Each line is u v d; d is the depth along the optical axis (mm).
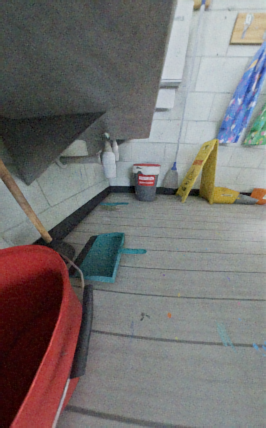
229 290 310
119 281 342
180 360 192
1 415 136
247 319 245
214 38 584
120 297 298
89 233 573
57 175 468
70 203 577
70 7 64
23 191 327
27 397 56
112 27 76
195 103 777
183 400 153
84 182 708
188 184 987
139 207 901
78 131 240
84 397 155
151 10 66
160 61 104
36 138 254
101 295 302
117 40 85
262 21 520
